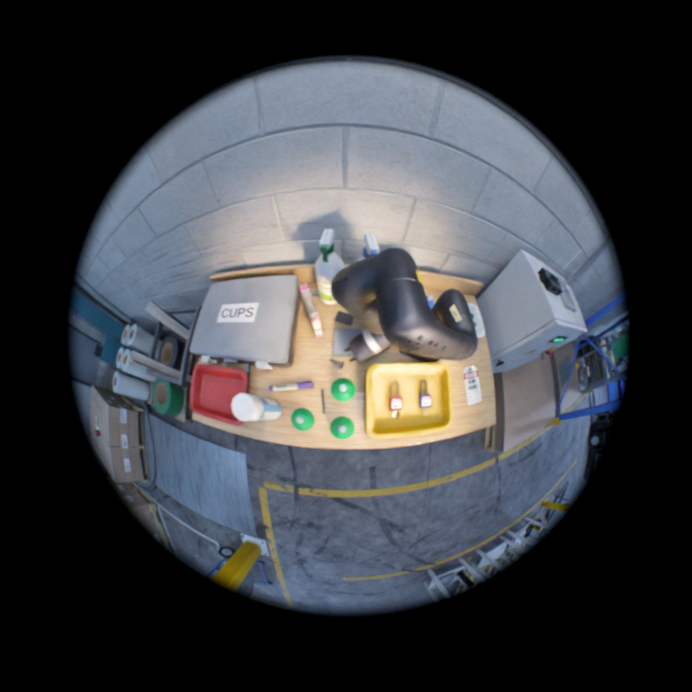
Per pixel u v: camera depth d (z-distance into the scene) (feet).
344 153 0.945
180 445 3.242
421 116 0.499
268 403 1.424
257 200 1.297
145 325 3.779
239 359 1.679
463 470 3.561
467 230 1.541
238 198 1.214
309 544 2.540
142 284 1.918
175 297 2.608
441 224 1.560
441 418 1.699
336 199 1.406
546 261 1.449
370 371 1.782
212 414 1.491
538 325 1.234
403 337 0.788
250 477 3.392
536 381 3.701
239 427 1.601
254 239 1.783
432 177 1.058
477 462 3.616
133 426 2.421
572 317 1.032
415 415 1.729
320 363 1.929
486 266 2.003
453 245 1.806
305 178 1.159
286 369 1.888
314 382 1.851
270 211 1.459
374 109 0.511
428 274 2.084
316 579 1.652
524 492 2.611
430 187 1.167
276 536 2.557
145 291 2.147
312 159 0.976
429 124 0.553
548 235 1.042
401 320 0.770
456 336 0.883
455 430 1.658
